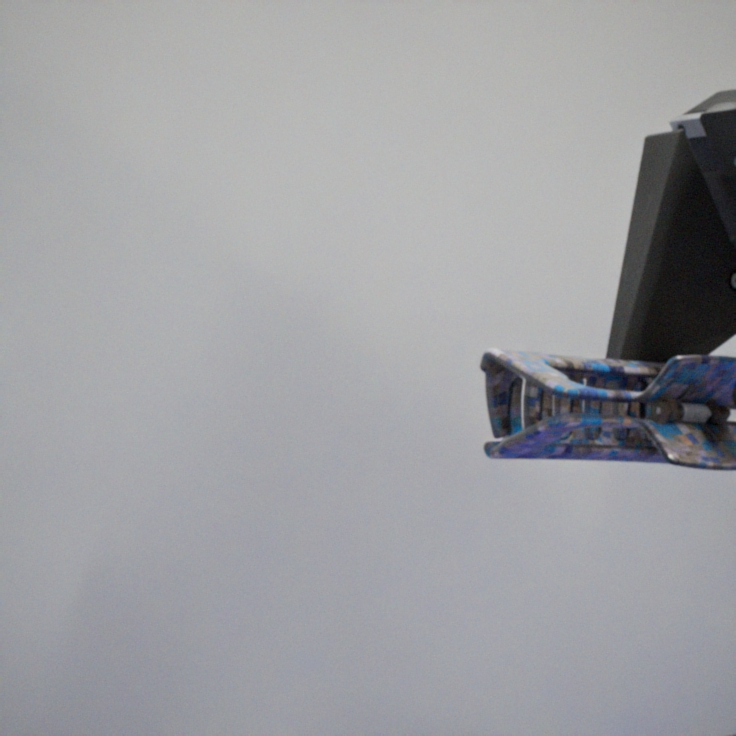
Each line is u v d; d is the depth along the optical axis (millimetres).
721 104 721
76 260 1096
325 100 1137
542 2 1178
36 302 1091
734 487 1261
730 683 1276
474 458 1195
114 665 1129
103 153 1095
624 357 719
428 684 1200
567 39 1186
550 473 1214
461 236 1176
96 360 1106
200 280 1122
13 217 1081
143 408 1119
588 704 1241
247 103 1121
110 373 1110
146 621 1133
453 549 1196
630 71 1203
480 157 1175
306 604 1167
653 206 729
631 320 721
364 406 1166
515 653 1219
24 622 1108
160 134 1105
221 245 1124
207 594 1144
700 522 1255
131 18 1092
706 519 1257
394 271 1163
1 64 1070
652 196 732
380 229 1157
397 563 1184
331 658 1176
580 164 1198
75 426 1106
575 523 1224
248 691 1160
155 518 1128
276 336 1142
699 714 1271
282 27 1123
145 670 1136
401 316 1168
